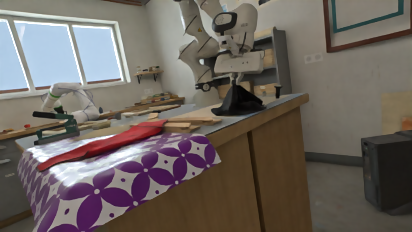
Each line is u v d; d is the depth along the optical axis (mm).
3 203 2072
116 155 487
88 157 516
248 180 715
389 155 1327
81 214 302
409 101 1681
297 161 1003
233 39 793
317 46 2056
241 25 800
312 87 2175
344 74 1956
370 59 1805
